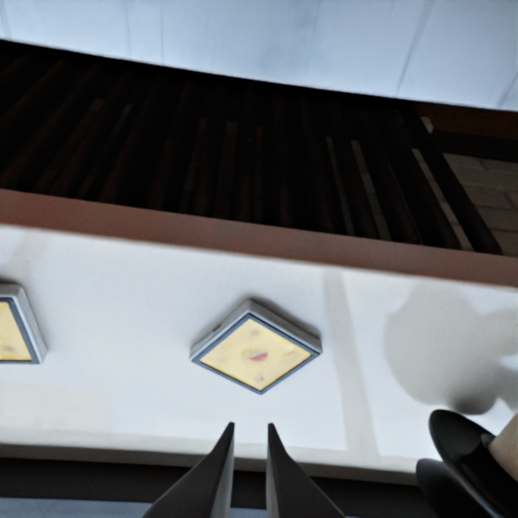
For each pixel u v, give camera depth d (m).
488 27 0.181
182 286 0.319
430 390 0.400
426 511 0.503
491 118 1.072
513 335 0.352
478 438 0.420
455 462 0.368
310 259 0.309
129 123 0.739
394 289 0.321
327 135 0.989
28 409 0.417
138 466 0.488
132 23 0.180
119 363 0.375
